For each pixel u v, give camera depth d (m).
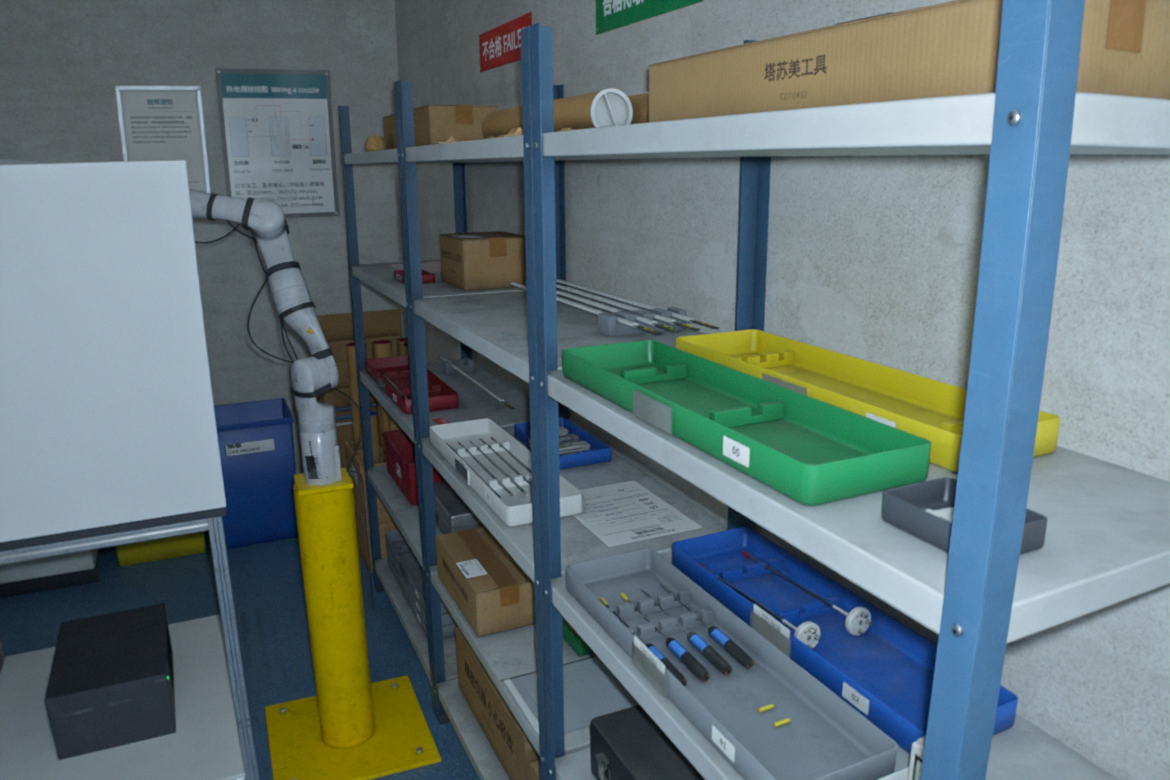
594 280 2.224
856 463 0.858
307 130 3.765
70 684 2.011
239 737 1.940
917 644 1.243
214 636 2.554
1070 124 0.556
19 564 3.169
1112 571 0.705
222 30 3.544
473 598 2.032
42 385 1.592
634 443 1.137
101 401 1.645
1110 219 0.950
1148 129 0.597
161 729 2.086
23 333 1.559
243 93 3.621
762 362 1.410
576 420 2.439
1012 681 1.147
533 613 2.090
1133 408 0.951
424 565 2.426
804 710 1.135
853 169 1.320
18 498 1.616
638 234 1.979
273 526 3.733
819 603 1.372
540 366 1.409
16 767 1.963
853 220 1.333
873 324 1.320
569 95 2.234
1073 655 1.056
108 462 1.675
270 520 3.721
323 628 2.285
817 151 0.927
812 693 1.142
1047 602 0.673
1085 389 1.004
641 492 1.917
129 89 3.439
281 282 2.159
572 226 2.311
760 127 0.814
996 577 0.630
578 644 1.949
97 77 3.391
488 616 2.039
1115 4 0.688
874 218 1.292
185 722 2.147
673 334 1.720
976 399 0.614
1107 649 1.011
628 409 1.178
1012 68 0.554
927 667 1.225
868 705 1.104
